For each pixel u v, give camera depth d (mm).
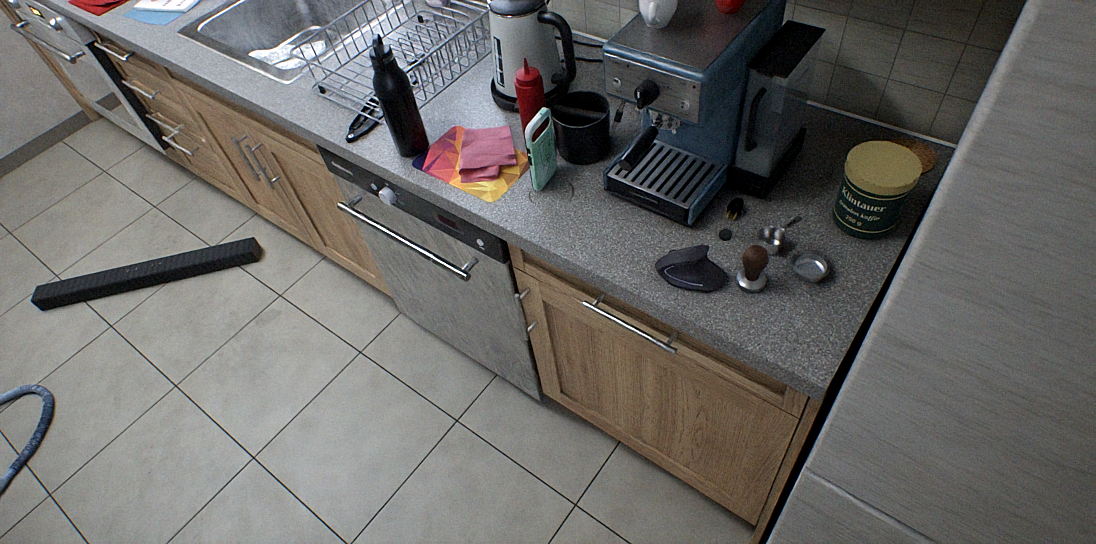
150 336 2336
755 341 1003
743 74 1042
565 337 1503
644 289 1091
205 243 2612
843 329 998
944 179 585
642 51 984
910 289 688
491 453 1901
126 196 2863
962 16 1061
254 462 1972
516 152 1352
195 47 1793
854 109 1291
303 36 2105
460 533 1765
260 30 2014
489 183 1301
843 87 1274
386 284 2061
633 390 1469
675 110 1004
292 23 2088
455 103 1487
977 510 871
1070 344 613
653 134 1065
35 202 2911
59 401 2201
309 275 2435
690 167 1235
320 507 1858
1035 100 491
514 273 1436
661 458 1620
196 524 1869
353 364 2157
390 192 1482
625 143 1331
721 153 1169
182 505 1911
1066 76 467
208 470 1973
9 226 2825
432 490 1851
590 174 1285
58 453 2072
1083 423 666
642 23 1033
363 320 2269
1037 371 657
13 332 2426
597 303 1222
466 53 1577
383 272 1956
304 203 2045
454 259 1546
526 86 1218
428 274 1726
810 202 1171
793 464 1229
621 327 1285
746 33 989
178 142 2511
